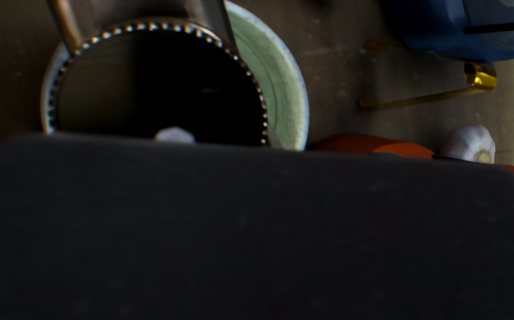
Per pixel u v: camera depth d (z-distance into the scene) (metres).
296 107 0.342
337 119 0.444
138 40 0.054
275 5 0.399
